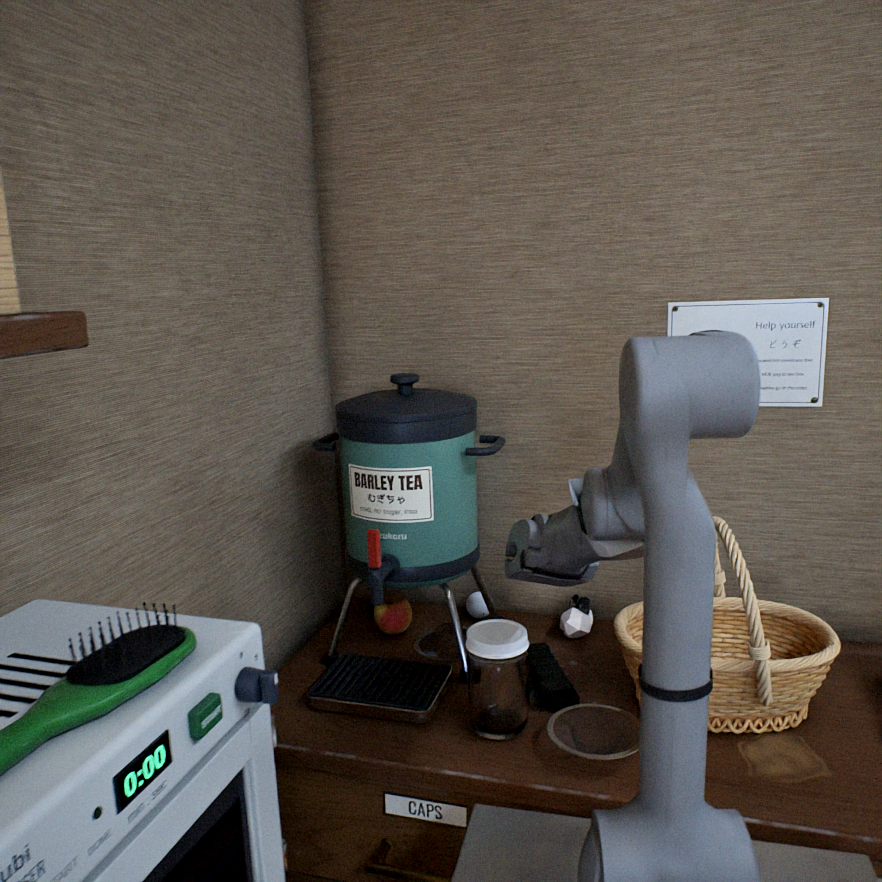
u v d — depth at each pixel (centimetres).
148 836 47.6
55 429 74.6
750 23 103.3
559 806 84.8
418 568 106.5
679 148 108.9
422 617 128.5
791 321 108.9
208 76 97.2
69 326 50.4
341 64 120.9
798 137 104.2
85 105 77.5
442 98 117.3
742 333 111.1
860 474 110.3
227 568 103.6
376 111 120.7
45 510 73.7
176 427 92.5
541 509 125.7
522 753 91.1
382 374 129.3
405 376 109.3
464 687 106.2
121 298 83.0
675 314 113.3
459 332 123.8
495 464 126.5
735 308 110.7
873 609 113.4
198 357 96.4
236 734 57.0
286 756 94.8
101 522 80.8
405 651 117.1
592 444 121.0
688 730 52.4
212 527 100.1
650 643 52.3
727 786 83.7
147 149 86.5
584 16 109.2
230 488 103.9
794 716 93.4
